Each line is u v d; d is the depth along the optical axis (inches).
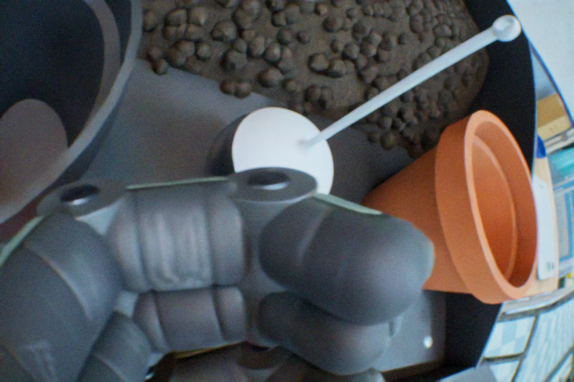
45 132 5.83
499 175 8.53
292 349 2.18
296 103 9.12
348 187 9.68
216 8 7.28
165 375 2.38
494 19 10.03
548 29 17.61
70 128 5.74
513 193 8.53
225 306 2.22
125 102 7.08
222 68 8.24
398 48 9.12
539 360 95.82
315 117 9.72
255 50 7.94
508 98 9.69
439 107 10.55
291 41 8.18
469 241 5.89
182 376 2.41
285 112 6.33
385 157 10.81
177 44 7.39
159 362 2.51
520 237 8.16
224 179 2.04
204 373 2.40
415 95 10.04
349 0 7.93
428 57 9.35
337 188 9.47
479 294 6.35
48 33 4.28
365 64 9.05
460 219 5.99
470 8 11.16
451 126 7.19
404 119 10.38
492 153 8.48
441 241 6.68
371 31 8.51
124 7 3.64
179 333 2.18
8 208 2.30
